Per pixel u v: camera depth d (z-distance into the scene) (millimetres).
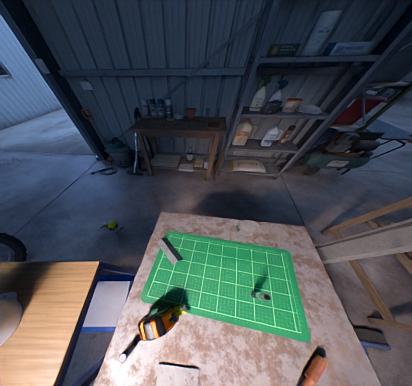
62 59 1505
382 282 1131
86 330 861
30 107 4148
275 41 1206
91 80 1617
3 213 1702
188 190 1925
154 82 1554
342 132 1728
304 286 429
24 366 316
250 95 1540
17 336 350
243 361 327
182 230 571
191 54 1328
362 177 2050
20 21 1193
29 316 377
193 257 493
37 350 333
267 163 2177
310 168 1998
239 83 1469
